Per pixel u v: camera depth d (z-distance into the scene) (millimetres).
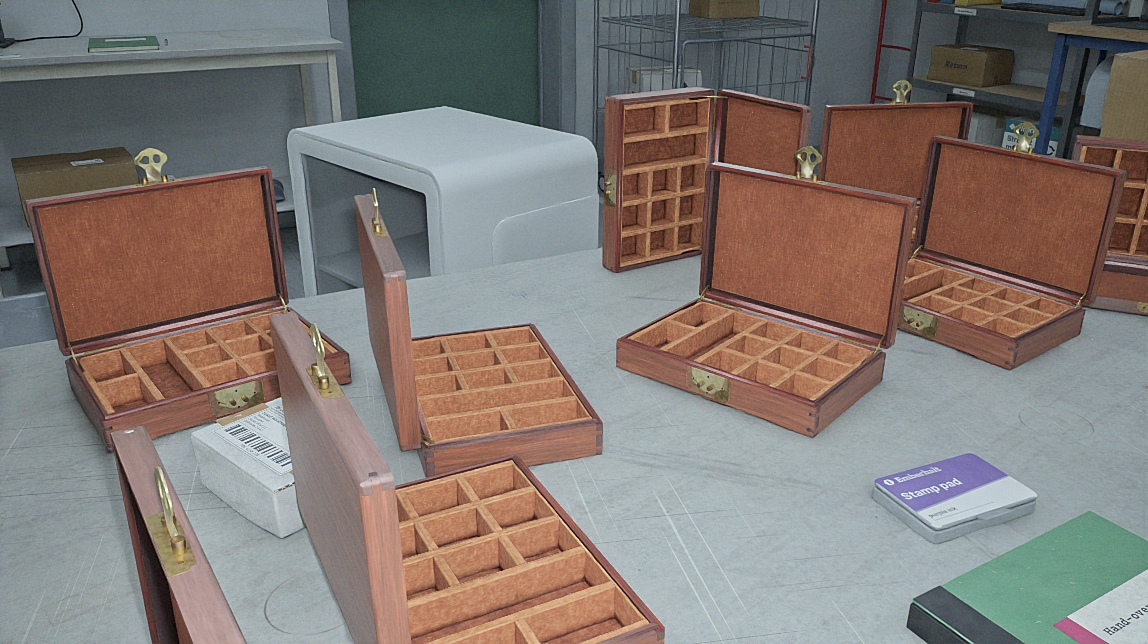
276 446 807
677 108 1369
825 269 1081
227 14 3732
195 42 3361
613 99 1285
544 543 746
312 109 4021
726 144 1389
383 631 518
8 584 721
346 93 4050
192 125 3814
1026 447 923
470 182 1586
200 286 1093
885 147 1545
